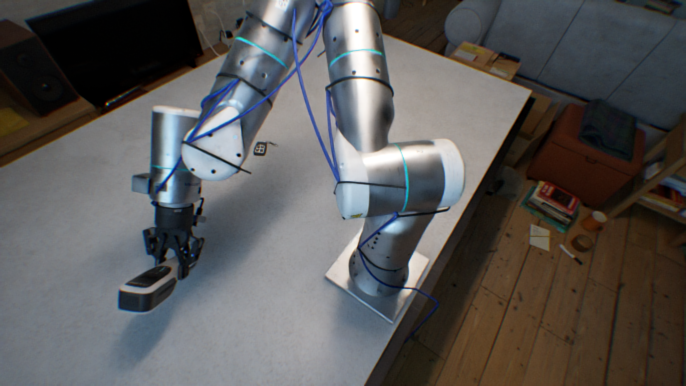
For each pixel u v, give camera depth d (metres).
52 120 1.145
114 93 1.496
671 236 1.884
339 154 0.495
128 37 1.424
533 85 2.279
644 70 1.818
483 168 1.101
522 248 1.772
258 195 0.973
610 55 1.857
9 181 0.949
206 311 0.755
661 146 1.831
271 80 0.543
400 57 1.525
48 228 0.863
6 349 0.682
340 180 0.491
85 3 1.252
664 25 1.629
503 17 2.045
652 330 1.534
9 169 0.977
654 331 1.532
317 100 1.280
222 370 0.683
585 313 1.566
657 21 1.637
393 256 0.648
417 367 1.375
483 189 1.046
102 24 1.321
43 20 1.171
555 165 1.898
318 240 0.890
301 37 0.554
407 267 0.817
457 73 1.467
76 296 0.758
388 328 0.756
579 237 1.809
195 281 0.798
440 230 0.935
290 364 0.697
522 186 1.951
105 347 0.696
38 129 1.114
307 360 0.704
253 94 0.533
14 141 1.073
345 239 0.897
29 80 1.064
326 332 0.742
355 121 0.498
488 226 1.849
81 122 1.216
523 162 2.194
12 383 0.646
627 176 1.708
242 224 0.907
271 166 1.048
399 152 0.493
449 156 0.497
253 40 0.516
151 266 0.815
